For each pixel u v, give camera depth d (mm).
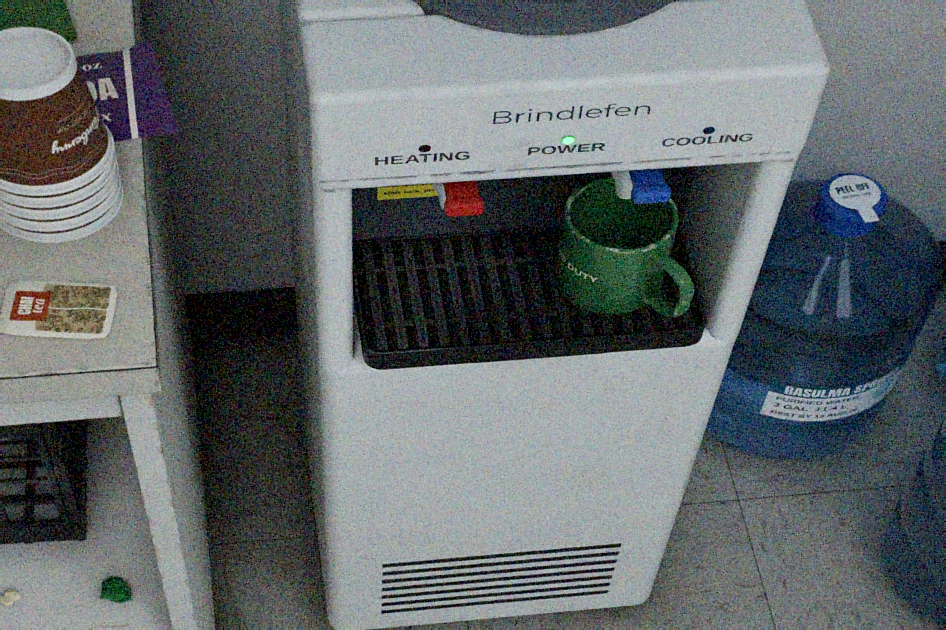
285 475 2077
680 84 1204
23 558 1543
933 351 2223
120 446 1615
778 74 1209
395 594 1863
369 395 1507
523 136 1231
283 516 2044
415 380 1495
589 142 1246
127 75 1241
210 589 1928
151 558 1548
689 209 1518
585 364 1506
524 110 1207
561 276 1459
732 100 1225
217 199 1959
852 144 2013
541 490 1698
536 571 1856
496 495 1695
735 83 1210
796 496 2088
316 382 1561
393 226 1500
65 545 1552
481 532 1760
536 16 1212
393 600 1875
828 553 2044
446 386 1510
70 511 1508
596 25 1217
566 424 1592
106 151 1130
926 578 2030
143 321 1124
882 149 2028
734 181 1375
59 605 1518
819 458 2121
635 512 1763
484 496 1694
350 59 1195
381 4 1228
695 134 1253
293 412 2130
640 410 1586
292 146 1549
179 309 1869
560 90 1194
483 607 1920
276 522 2039
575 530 1782
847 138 2002
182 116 1833
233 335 2190
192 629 1507
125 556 1548
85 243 1160
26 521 1527
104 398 1179
